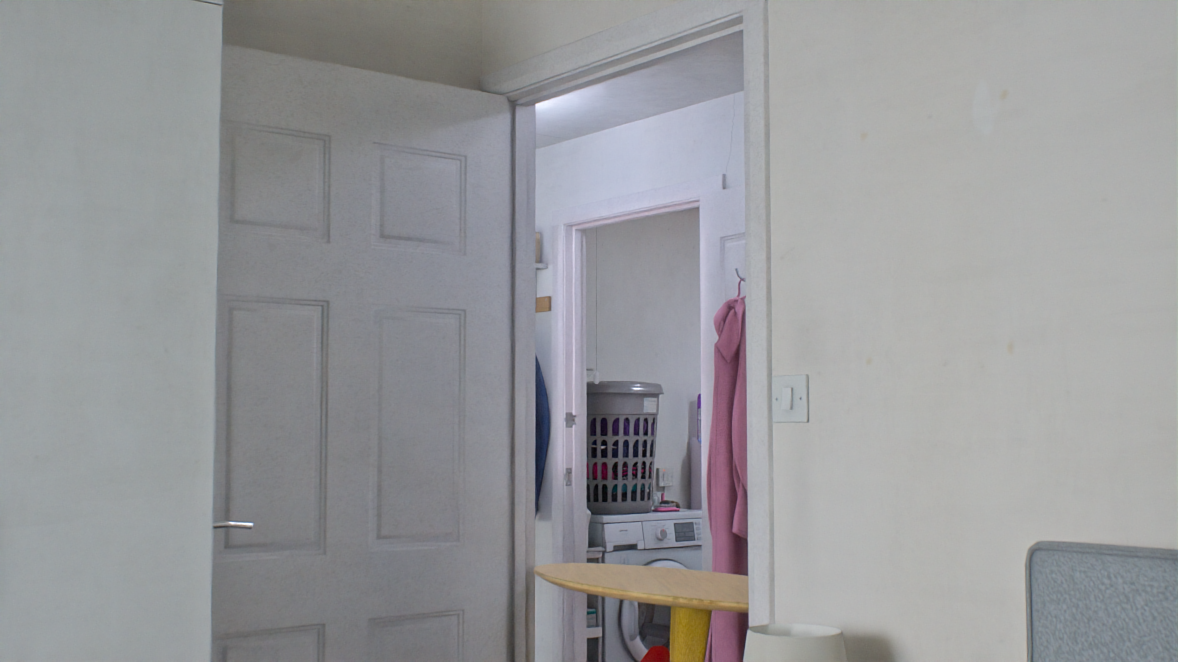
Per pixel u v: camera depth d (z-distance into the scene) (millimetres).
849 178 2374
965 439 2157
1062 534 2012
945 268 2202
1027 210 2083
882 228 2310
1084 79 2014
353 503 2916
